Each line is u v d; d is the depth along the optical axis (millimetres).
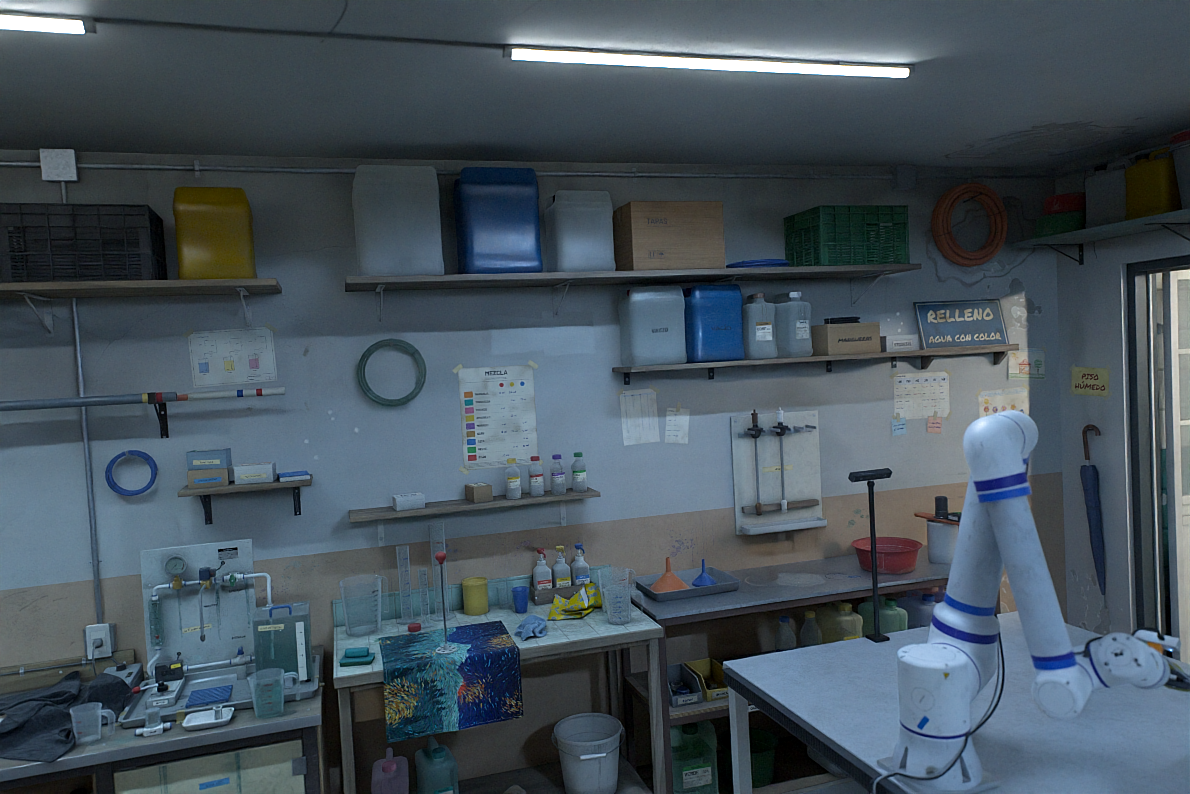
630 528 3517
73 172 2862
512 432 3360
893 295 3848
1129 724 2318
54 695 2713
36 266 2628
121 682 2705
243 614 2910
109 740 2435
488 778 3295
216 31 1936
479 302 3310
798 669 2813
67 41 1986
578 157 3324
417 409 3253
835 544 3799
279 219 3093
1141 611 3831
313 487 3153
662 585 3323
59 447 2915
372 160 3180
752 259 3641
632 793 3123
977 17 2131
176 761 2450
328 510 3171
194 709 2548
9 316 2863
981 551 2111
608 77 2408
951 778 1988
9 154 2851
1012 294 4032
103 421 2950
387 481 3229
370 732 3239
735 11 1998
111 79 2240
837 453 3789
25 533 2895
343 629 3141
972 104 2906
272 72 2238
